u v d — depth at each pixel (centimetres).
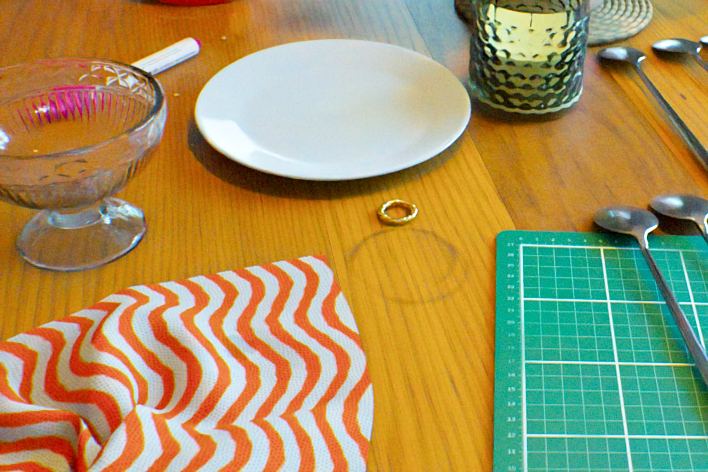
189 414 45.3
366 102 70.5
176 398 46.0
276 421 44.4
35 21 77.8
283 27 81.3
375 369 49.6
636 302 55.6
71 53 74.0
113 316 47.9
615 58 79.7
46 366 46.8
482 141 69.2
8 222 56.4
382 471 44.3
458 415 47.5
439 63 78.7
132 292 51.7
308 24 82.3
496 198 63.4
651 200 64.3
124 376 45.2
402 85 73.1
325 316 52.3
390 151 65.7
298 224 59.0
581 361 51.1
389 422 46.7
